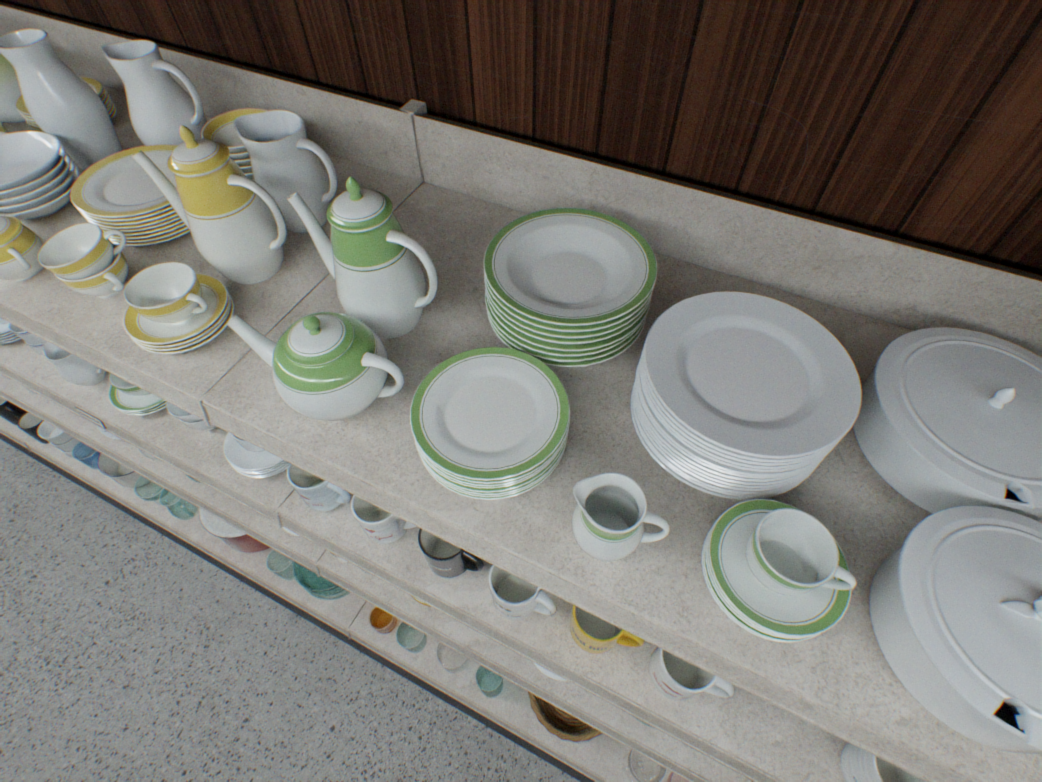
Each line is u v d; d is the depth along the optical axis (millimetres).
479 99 969
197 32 1154
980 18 611
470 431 641
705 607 577
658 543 618
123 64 904
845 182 799
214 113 1165
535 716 1348
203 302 743
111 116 1150
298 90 1009
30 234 859
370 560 932
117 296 854
